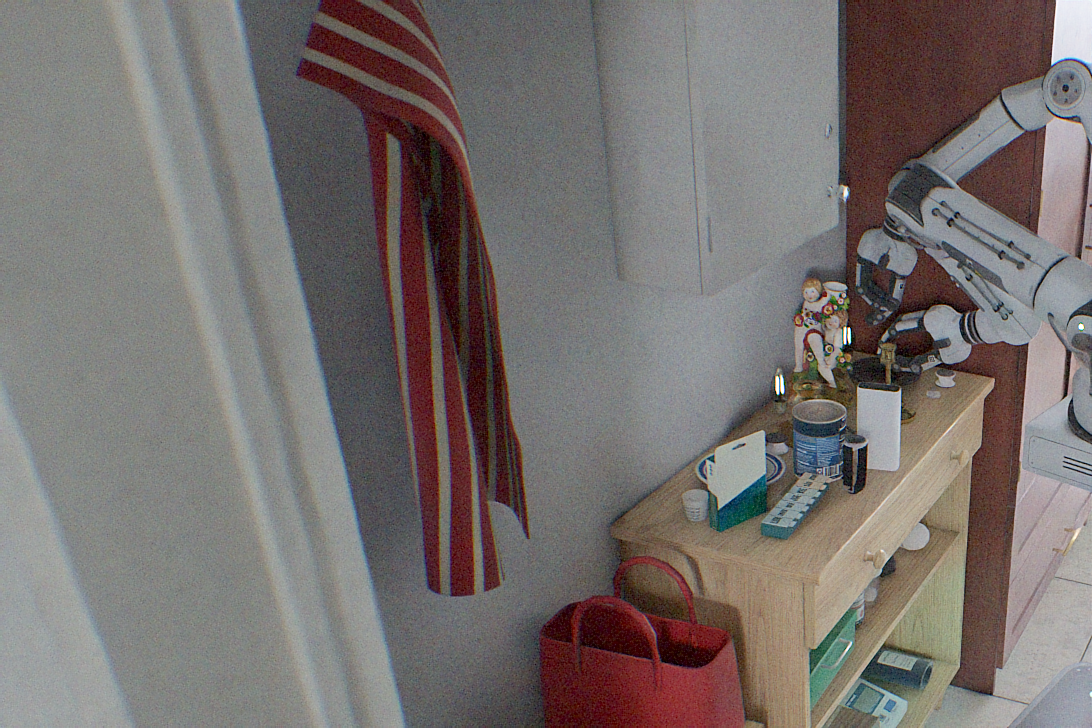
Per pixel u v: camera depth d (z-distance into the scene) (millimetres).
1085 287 1660
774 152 1769
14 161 409
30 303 424
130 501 475
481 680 1610
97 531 465
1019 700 2853
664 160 1605
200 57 465
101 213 441
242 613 538
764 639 1849
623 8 1522
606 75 1571
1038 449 1799
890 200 1816
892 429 1998
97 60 428
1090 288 1662
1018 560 2737
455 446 1287
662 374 1883
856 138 2309
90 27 423
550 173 1528
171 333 477
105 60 431
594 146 1602
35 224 420
